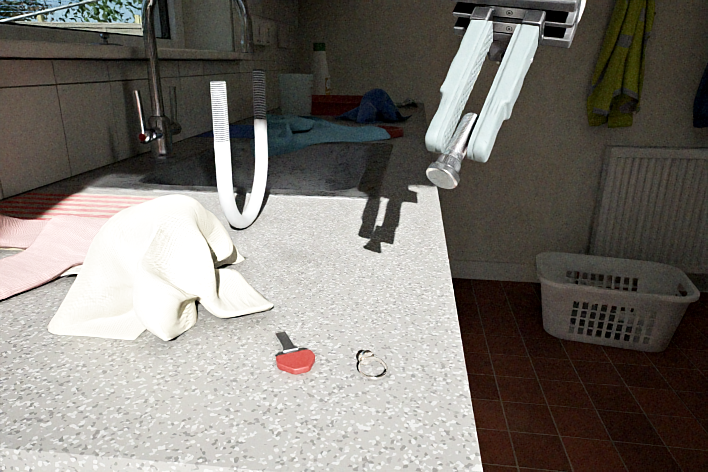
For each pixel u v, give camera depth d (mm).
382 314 421
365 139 1331
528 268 2724
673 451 1573
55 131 841
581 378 1921
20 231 577
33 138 795
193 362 353
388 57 2495
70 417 299
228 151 540
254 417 299
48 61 820
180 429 290
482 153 307
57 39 1072
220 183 549
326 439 283
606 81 2279
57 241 520
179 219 403
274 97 2124
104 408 307
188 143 1240
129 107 1053
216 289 422
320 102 1897
